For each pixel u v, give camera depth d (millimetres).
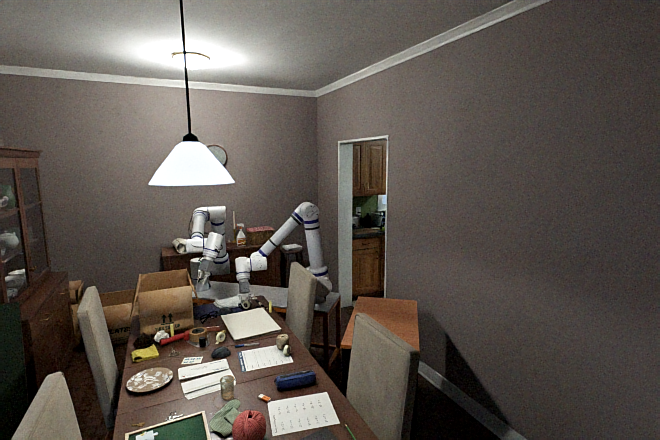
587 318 1955
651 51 1641
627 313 1789
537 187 2153
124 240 4188
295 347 2181
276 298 3264
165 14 2313
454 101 2689
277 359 2049
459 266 2756
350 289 4727
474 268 2625
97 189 4016
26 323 2484
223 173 1668
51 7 2222
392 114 3388
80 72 3780
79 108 3858
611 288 1843
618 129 1769
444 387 2975
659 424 1713
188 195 4401
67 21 2437
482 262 2556
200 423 1552
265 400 1688
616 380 1856
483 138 2477
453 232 2787
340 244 4579
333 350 3648
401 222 3375
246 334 2309
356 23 2474
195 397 1730
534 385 2266
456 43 2638
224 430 1493
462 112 2627
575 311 2008
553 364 2145
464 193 2661
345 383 2333
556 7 1994
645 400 1753
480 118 2488
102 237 4096
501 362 2474
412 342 2290
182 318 2364
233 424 1445
